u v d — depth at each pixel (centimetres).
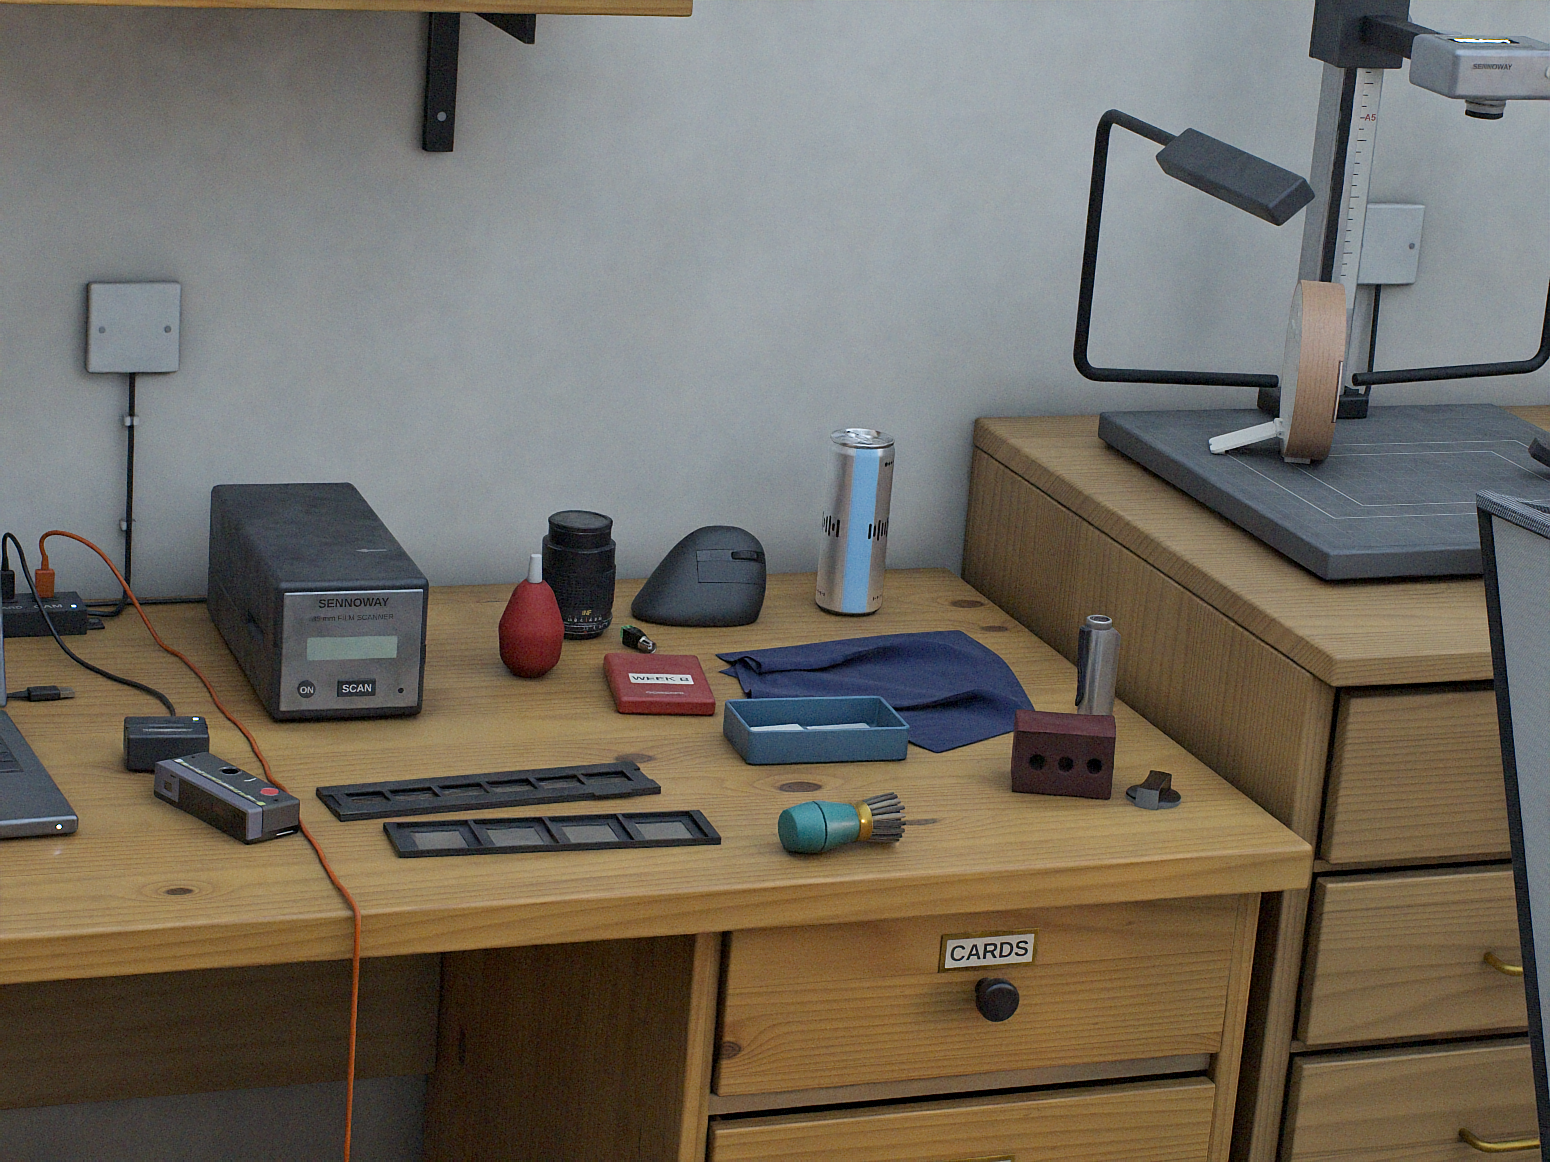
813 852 272.2
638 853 270.6
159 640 304.9
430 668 305.9
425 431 322.9
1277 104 342.5
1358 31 326.0
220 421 316.2
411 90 313.4
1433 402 358.0
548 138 318.9
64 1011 321.9
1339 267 333.8
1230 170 300.4
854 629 324.3
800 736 290.2
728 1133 276.5
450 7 284.4
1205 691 300.8
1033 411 343.1
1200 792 291.9
